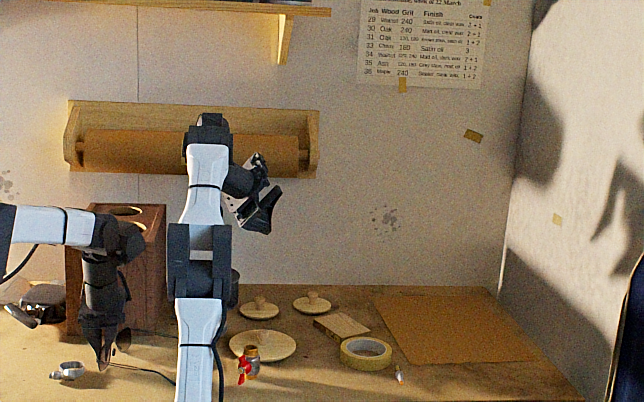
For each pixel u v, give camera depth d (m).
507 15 1.681
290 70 1.656
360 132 1.714
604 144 1.360
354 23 1.645
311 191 1.738
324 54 1.655
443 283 1.844
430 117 1.724
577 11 1.479
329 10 1.446
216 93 1.650
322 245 1.778
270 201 1.305
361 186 1.750
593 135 1.402
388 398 1.286
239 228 1.742
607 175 1.347
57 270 1.716
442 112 1.725
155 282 1.463
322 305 1.638
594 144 1.397
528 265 1.686
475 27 1.677
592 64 1.413
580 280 1.439
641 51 1.246
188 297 1.061
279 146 1.577
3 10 1.550
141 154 1.536
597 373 1.365
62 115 1.623
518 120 1.752
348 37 1.652
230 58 1.633
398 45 1.668
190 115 1.637
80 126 1.602
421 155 1.747
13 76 1.588
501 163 1.776
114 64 1.607
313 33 1.640
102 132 1.541
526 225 1.703
